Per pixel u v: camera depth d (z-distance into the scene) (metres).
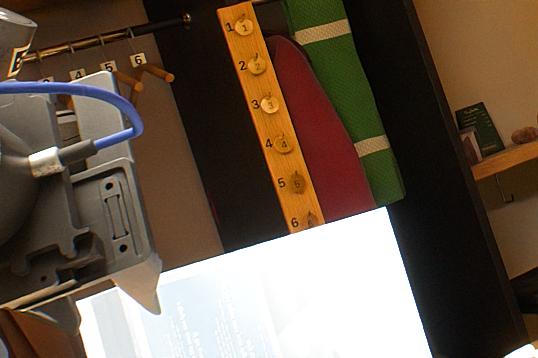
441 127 2.372
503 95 3.151
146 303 0.499
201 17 2.321
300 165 2.152
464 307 2.501
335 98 2.510
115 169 0.471
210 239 2.620
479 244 2.362
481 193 3.036
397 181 2.536
